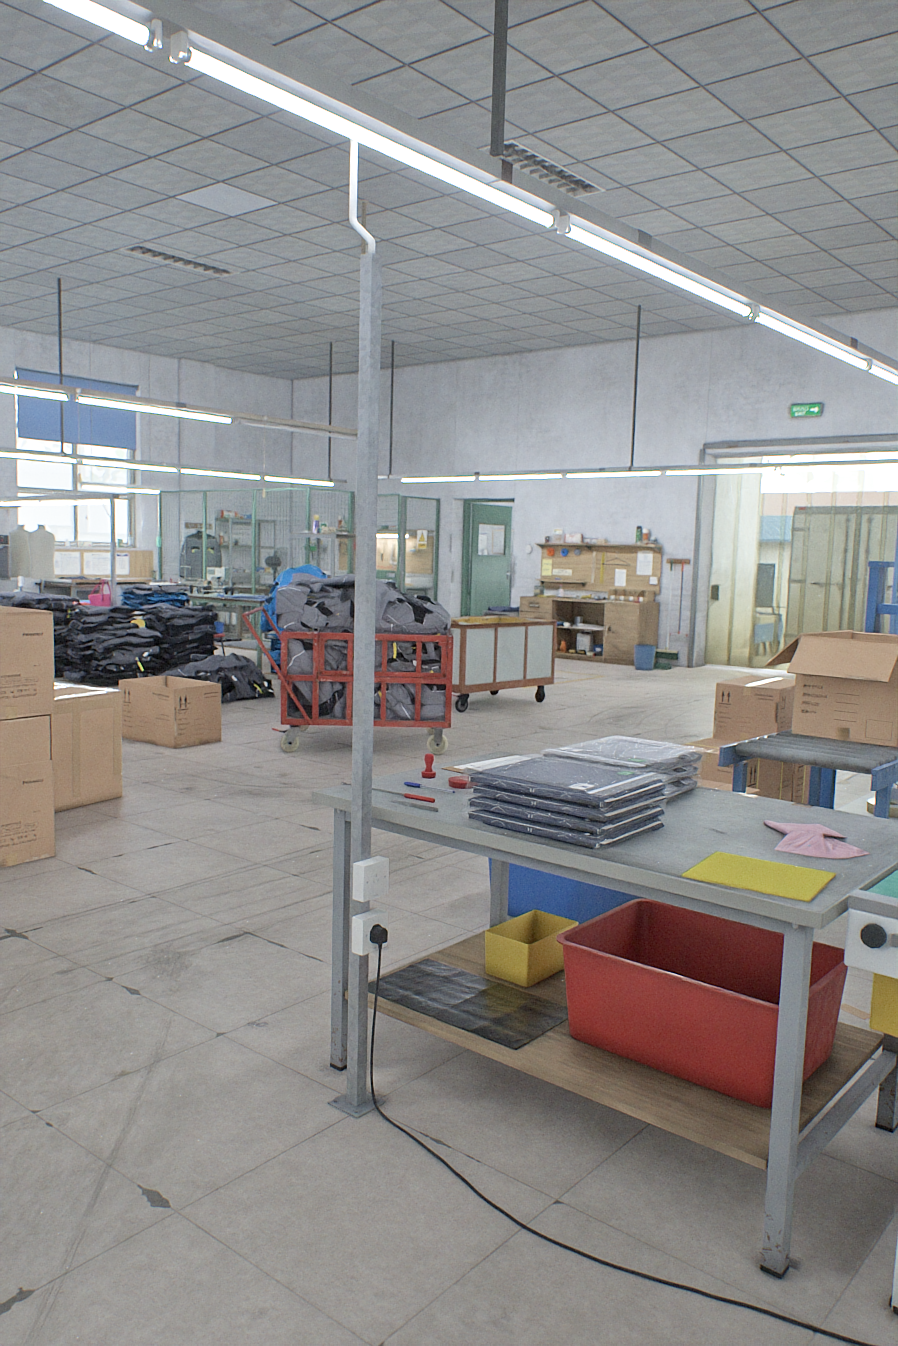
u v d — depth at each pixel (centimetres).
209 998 315.5
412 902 406.4
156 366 1512.7
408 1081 269.6
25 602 922.7
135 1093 260.0
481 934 313.6
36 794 444.1
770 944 253.8
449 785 275.8
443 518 1531.3
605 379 1343.2
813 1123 254.7
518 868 387.7
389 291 1105.8
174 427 1546.5
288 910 393.6
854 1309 191.7
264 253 974.8
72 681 902.3
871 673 382.6
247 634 1601.1
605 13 525.4
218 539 1628.4
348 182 779.0
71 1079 265.9
